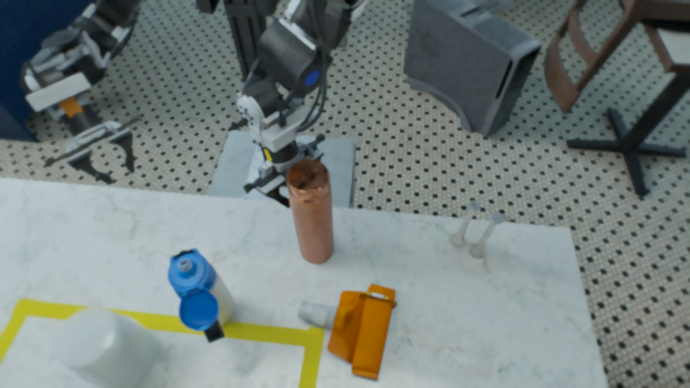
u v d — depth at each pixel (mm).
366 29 2561
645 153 1937
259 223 919
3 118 1923
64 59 704
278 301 816
